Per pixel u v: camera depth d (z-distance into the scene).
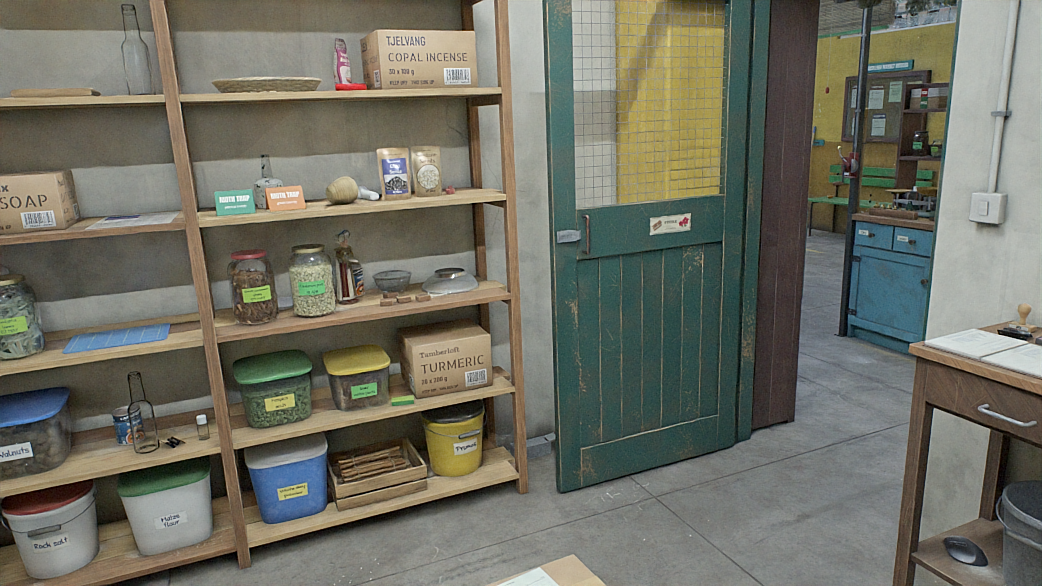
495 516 2.792
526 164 3.078
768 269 3.237
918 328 4.244
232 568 2.530
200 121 2.525
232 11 2.493
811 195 8.931
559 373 2.794
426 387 2.736
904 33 7.468
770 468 3.076
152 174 2.498
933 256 2.229
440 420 2.828
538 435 3.402
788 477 2.996
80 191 2.420
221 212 2.312
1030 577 1.758
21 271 2.398
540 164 3.105
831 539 2.557
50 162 2.367
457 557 2.541
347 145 2.751
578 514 2.783
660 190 2.967
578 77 3.092
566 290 2.726
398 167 2.554
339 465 2.912
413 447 2.950
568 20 2.496
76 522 2.362
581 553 2.535
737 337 3.139
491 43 2.900
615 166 3.263
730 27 2.781
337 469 2.948
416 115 2.836
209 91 2.516
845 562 2.425
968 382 1.737
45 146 2.352
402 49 2.425
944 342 1.825
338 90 2.374
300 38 2.602
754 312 3.196
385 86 2.427
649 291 2.901
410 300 2.666
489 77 2.927
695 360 3.080
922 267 4.165
